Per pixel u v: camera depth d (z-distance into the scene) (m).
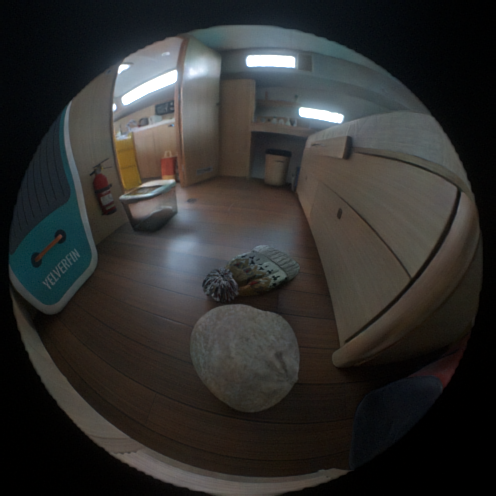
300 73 0.975
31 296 0.183
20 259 0.134
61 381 0.115
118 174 0.701
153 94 1.386
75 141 0.324
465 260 0.061
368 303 0.257
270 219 0.947
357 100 1.050
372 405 0.164
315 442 0.171
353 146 0.350
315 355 0.345
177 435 0.181
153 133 1.704
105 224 0.714
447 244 0.090
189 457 0.140
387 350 0.220
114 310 0.399
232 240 0.740
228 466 0.133
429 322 0.141
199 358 0.208
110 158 0.602
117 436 0.094
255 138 1.841
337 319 0.416
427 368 0.115
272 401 0.191
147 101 1.546
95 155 0.494
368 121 0.237
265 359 0.181
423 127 0.074
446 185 0.075
